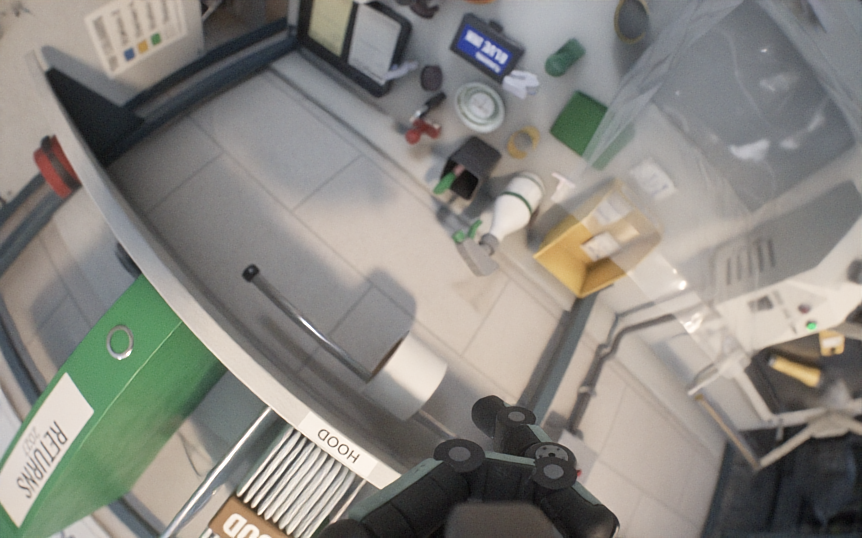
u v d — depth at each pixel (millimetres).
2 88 198
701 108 346
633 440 654
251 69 618
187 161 532
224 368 393
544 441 159
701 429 724
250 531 180
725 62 283
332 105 669
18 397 264
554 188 607
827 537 283
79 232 380
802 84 225
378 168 675
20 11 155
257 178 574
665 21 299
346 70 654
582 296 644
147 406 221
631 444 648
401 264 616
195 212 509
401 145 690
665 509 614
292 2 591
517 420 179
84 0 244
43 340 321
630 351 714
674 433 708
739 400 644
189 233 493
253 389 200
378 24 536
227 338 206
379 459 215
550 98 483
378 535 89
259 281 387
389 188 667
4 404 239
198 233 499
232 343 206
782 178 318
